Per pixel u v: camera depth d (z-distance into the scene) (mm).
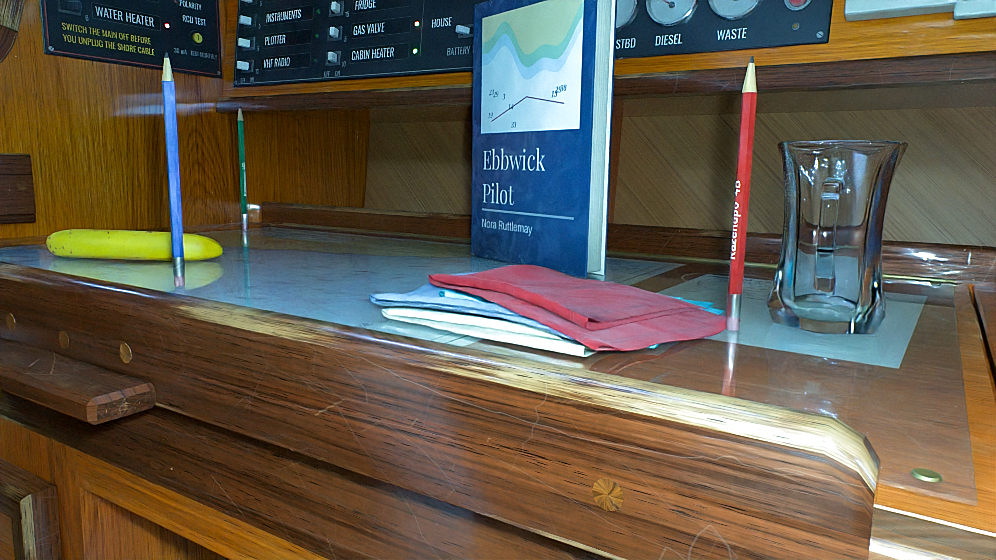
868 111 838
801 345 362
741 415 188
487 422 231
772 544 185
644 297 408
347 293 485
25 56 791
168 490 378
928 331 401
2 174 751
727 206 926
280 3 934
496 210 651
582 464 214
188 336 317
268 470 330
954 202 793
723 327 377
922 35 546
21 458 471
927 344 371
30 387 339
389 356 252
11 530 461
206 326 309
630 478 205
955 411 267
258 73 958
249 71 966
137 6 888
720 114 928
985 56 516
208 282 519
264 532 337
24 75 792
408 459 253
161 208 944
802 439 178
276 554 334
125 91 889
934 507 190
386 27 835
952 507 190
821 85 574
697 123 947
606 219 567
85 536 438
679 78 638
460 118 1089
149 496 390
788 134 886
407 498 283
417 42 810
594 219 564
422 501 279
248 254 682
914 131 813
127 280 522
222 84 1005
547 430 219
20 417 464
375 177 1259
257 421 298
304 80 910
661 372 310
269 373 289
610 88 552
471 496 239
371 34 848
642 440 202
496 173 646
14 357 376
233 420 307
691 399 197
